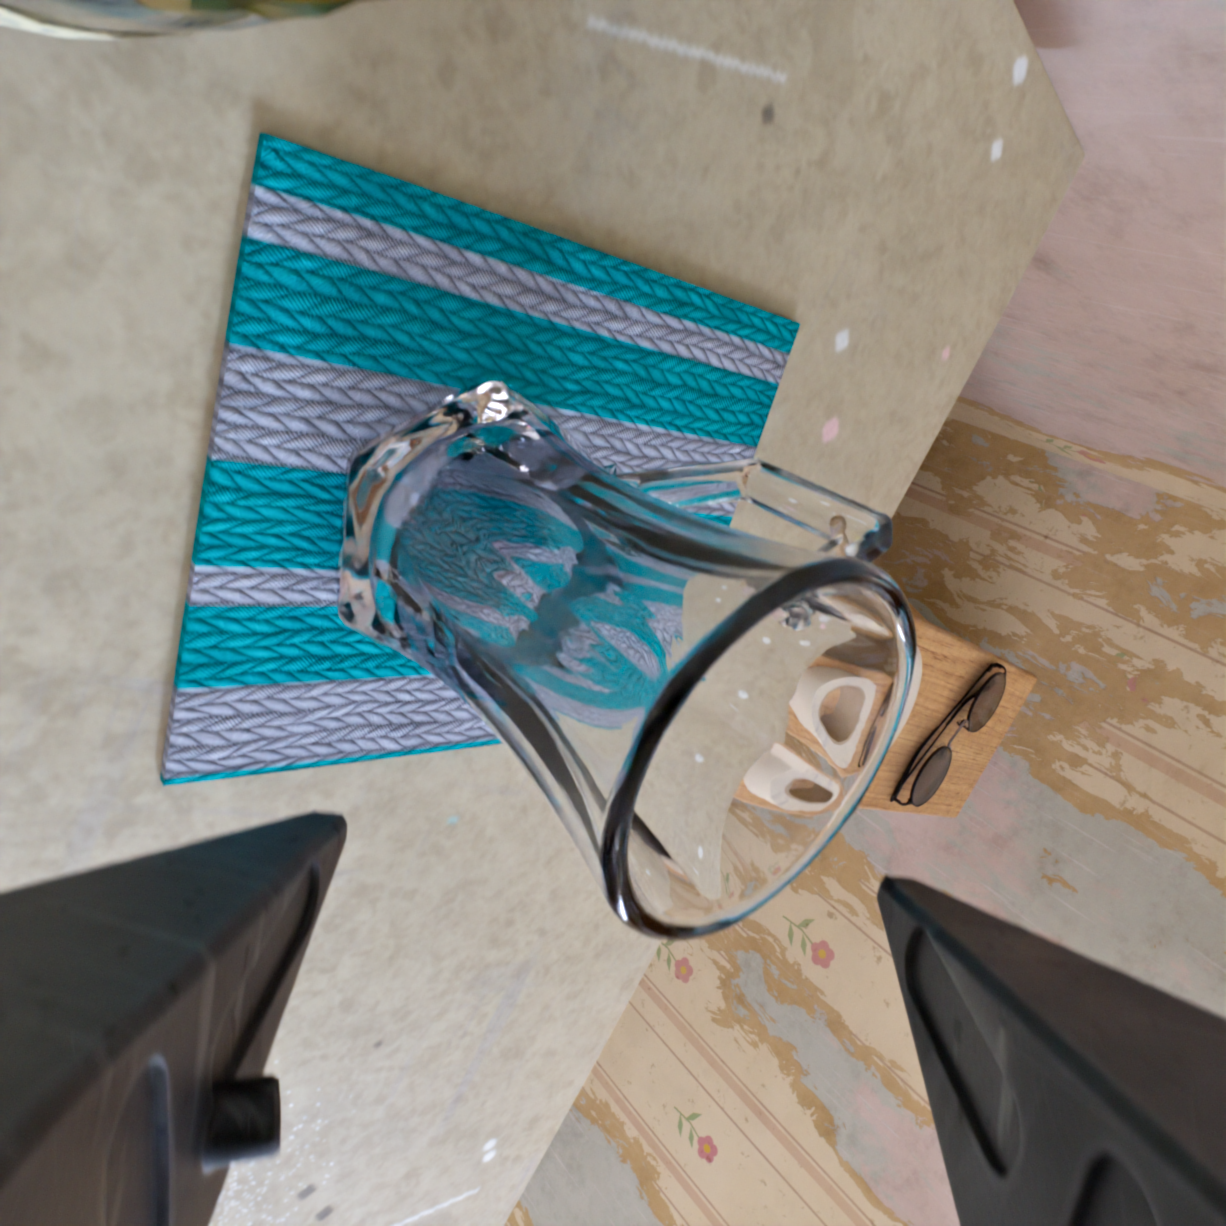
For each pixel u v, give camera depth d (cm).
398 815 24.1
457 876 26.7
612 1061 110.3
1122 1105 5.5
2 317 14.1
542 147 18.6
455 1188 34.5
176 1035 5.5
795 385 26.8
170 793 19.6
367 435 18.6
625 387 22.3
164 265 15.2
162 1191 5.7
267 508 17.9
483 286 18.8
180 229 15.1
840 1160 89.5
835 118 23.3
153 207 14.7
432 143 17.2
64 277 14.4
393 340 18.1
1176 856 76.2
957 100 25.9
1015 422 86.5
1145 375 57.6
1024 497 91.5
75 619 16.8
